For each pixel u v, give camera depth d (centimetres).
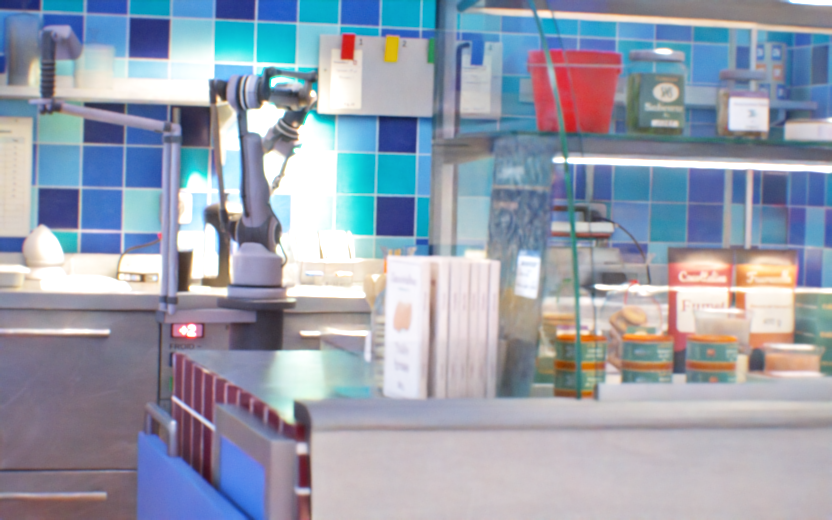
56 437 452.6
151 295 454.8
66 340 452.3
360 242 528.2
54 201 507.5
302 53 522.2
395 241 530.6
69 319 452.2
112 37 509.5
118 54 510.0
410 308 270.4
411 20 529.3
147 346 457.0
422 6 529.9
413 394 269.0
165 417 310.8
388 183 529.5
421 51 527.8
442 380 267.9
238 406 279.4
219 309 431.6
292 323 465.4
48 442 452.1
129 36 510.6
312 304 464.4
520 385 268.7
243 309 430.4
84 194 509.3
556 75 301.1
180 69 514.2
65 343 452.2
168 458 304.1
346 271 510.6
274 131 466.3
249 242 434.4
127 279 495.4
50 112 410.0
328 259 512.4
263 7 519.1
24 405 450.4
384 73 525.5
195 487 277.6
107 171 510.6
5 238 504.7
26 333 445.0
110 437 455.7
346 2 524.6
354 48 522.5
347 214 527.0
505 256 279.8
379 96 525.4
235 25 517.4
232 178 518.8
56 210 507.7
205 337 460.3
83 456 454.3
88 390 454.0
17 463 450.5
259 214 432.7
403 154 530.2
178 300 456.4
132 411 456.7
